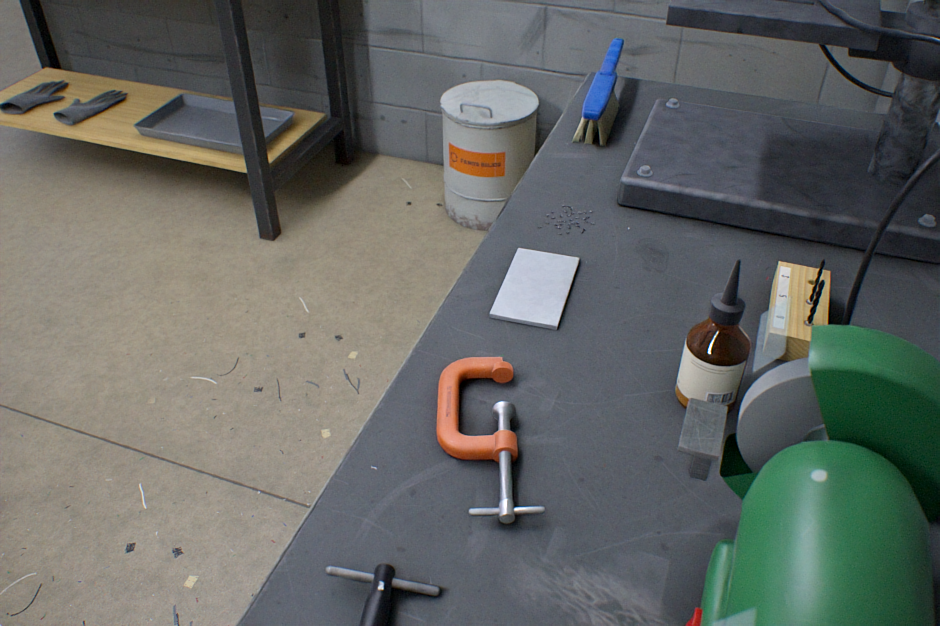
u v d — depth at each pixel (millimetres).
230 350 2120
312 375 2045
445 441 792
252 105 2246
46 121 2724
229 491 1764
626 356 908
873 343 592
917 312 964
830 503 524
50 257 2452
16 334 2175
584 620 662
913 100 1034
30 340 2156
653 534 726
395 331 2175
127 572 1609
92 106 2779
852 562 488
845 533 504
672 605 671
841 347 592
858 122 1351
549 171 1229
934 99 1027
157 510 1726
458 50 2585
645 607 670
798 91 2287
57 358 2100
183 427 1911
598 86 1319
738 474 711
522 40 2489
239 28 2115
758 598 498
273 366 2072
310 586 688
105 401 1978
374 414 842
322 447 1860
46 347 2134
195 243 2504
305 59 2809
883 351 585
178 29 2925
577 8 2371
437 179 2794
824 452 565
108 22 3020
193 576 1602
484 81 2527
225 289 2322
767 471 582
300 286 2331
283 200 2695
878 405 585
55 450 1857
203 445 1867
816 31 938
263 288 2325
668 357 906
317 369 2062
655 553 710
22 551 1647
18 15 4113
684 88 1458
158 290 2321
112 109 2790
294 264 2414
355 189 2746
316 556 710
